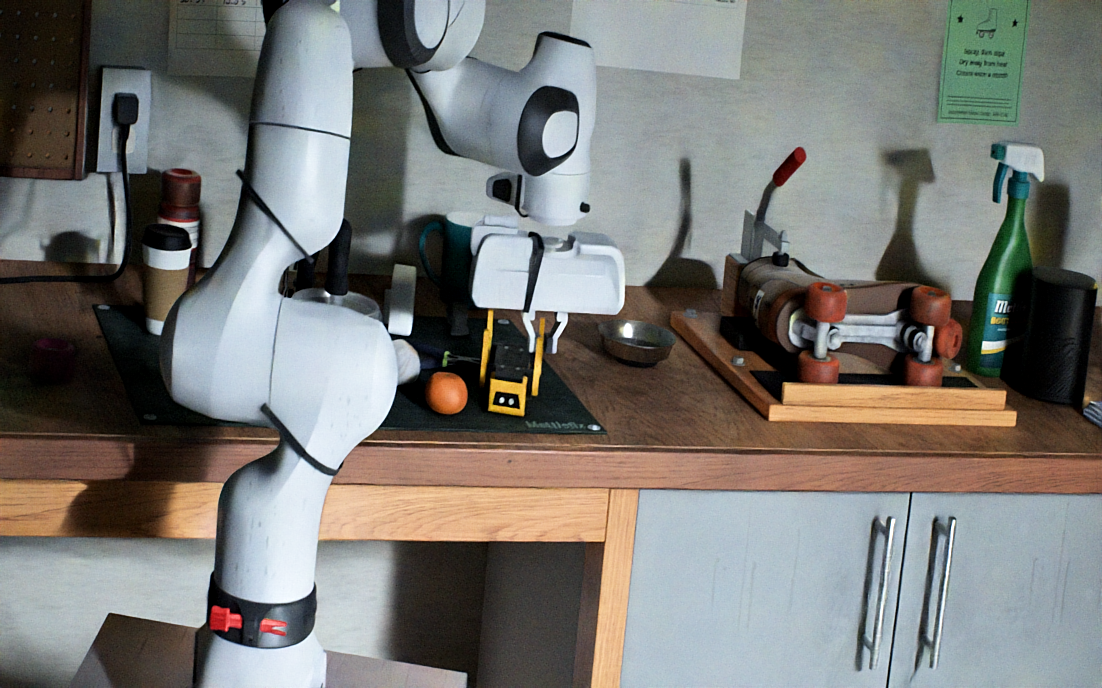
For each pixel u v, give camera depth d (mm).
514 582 3653
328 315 2605
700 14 3704
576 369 3351
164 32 3458
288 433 2593
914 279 3919
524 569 3611
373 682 2879
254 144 2604
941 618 3320
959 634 3387
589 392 3270
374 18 2641
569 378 3312
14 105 3413
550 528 3138
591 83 3090
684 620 3246
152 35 3454
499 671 3712
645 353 3373
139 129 3433
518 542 3639
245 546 2621
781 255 3474
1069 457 3298
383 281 3604
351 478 2974
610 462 3078
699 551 3231
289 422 2597
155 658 2855
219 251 3552
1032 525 3387
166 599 3639
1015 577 3396
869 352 3421
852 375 3413
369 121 3581
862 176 3851
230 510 2627
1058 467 3289
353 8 2649
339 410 2590
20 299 3298
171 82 3477
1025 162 3540
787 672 3313
